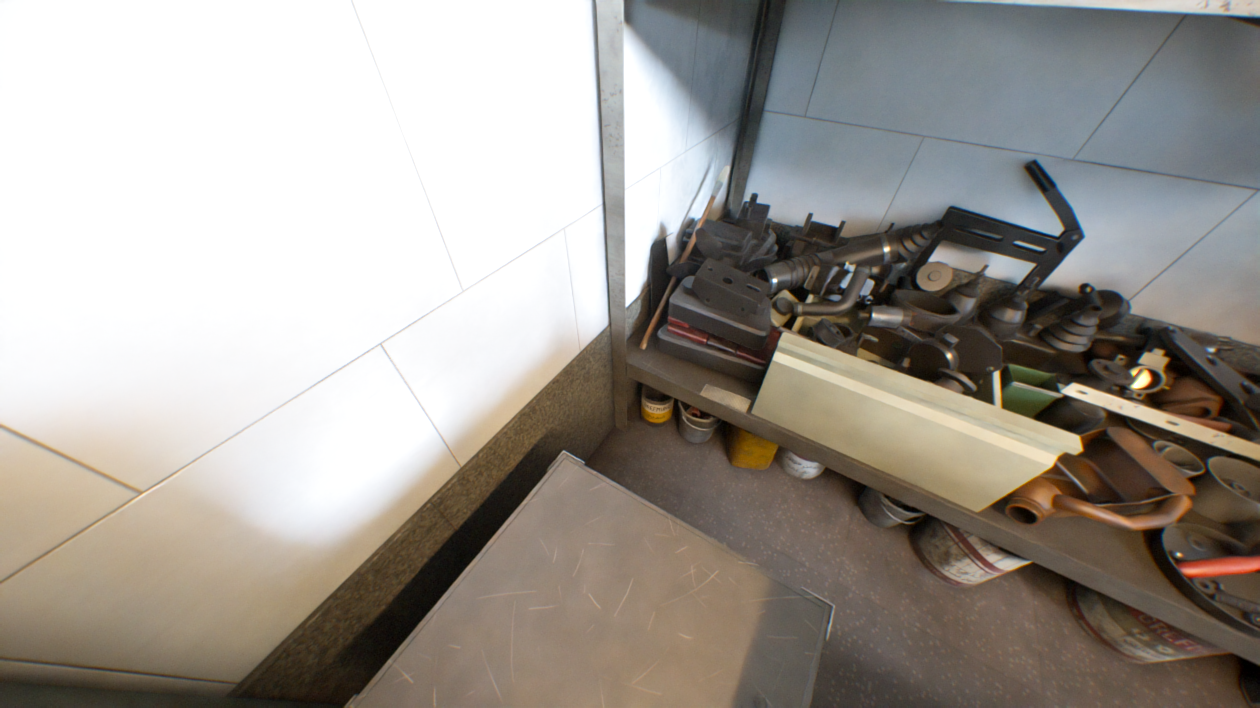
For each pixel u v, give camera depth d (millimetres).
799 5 928
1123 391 874
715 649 439
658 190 855
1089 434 730
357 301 394
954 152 951
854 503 1034
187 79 249
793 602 473
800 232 1137
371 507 513
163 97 244
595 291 792
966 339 832
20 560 268
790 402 767
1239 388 808
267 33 271
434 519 622
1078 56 770
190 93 252
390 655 664
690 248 982
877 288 1076
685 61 744
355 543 513
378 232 385
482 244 501
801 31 955
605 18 496
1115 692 772
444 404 553
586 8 496
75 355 254
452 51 379
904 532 983
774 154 1156
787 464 1068
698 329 881
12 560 265
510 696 408
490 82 424
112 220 245
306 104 303
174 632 368
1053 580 912
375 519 527
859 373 641
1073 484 740
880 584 899
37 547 272
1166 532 679
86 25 213
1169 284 904
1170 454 741
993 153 917
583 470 590
